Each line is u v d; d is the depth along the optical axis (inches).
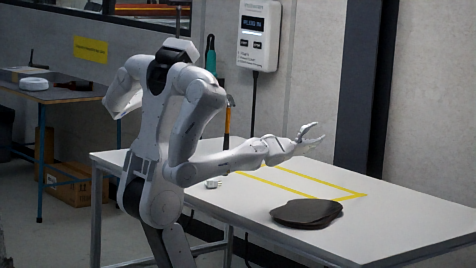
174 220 116.10
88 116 225.59
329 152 162.77
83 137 228.51
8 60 256.28
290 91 168.92
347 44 150.08
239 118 180.98
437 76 142.85
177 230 118.50
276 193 127.82
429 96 144.45
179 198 115.86
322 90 162.54
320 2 160.69
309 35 163.63
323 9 160.31
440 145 143.77
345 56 150.70
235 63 180.20
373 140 153.76
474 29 136.68
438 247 110.28
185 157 106.62
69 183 201.94
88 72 223.47
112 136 217.96
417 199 129.41
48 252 179.89
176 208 115.89
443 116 142.75
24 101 251.25
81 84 202.65
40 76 210.46
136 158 117.32
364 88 148.21
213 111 107.57
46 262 174.22
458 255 143.22
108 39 214.97
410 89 147.25
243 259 183.40
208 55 180.43
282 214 114.27
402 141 149.63
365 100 148.31
